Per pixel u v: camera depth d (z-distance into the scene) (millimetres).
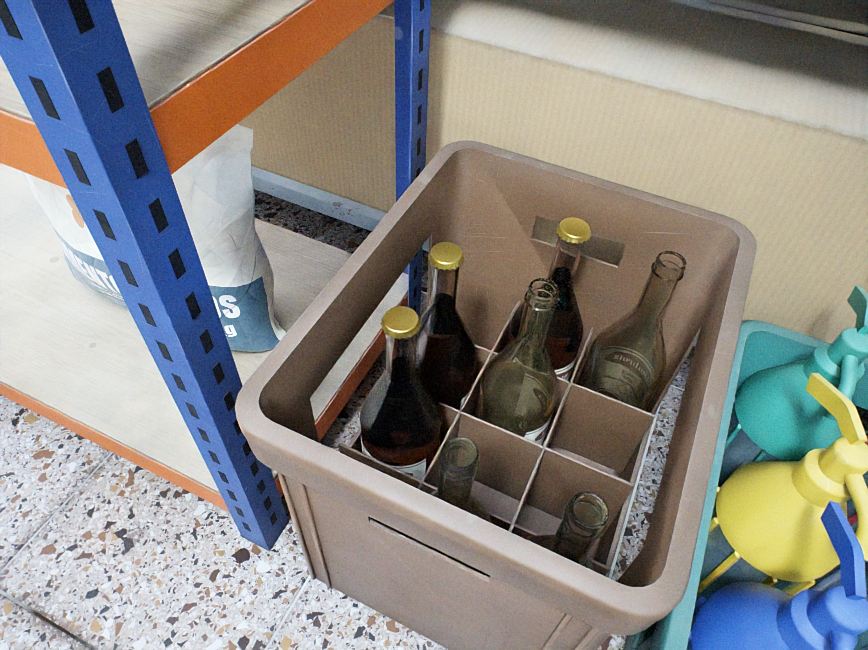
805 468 491
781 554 516
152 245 360
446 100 703
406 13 594
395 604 610
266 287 689
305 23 421
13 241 863
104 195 327
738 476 562
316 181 889
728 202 640
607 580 370
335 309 513
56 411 695
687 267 638
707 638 477
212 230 595
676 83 596
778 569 522
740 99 581
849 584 395
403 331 512
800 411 581
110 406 699
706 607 495
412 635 651
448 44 656
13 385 712
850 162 565
